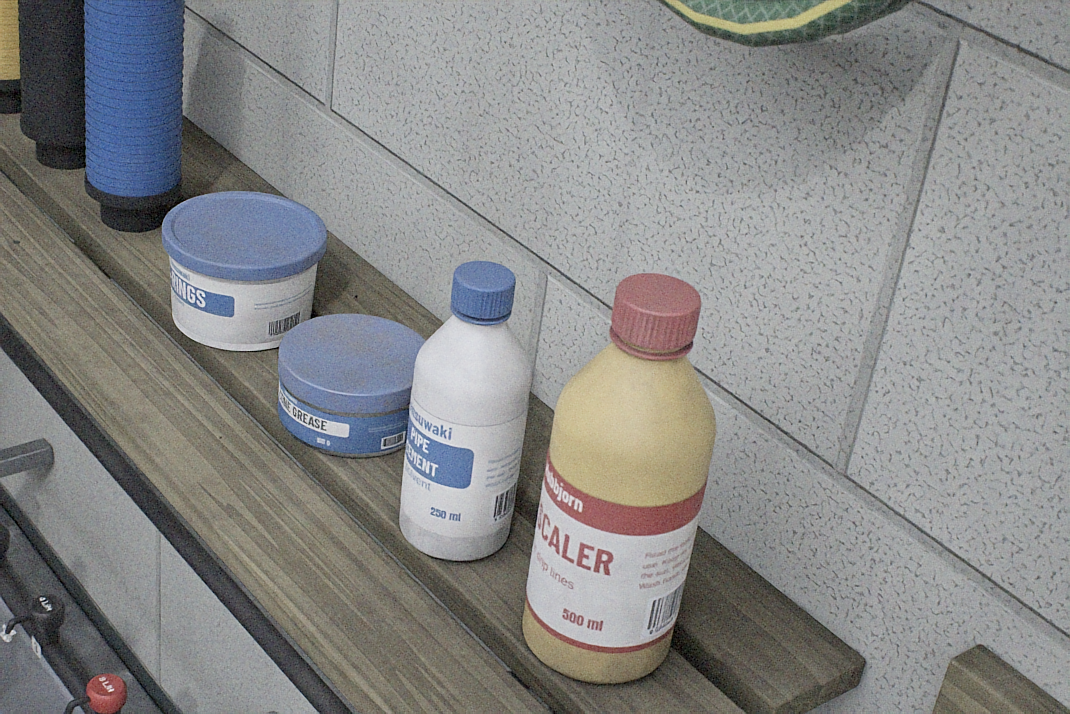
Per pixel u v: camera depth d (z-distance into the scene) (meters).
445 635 0.800
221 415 0.932
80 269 1.048
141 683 1.640
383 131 1.053
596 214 0.907
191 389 0.950
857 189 0.756
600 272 0.917
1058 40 0.653
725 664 0.806
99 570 1.654
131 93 1.033
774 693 0.791
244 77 1.177
